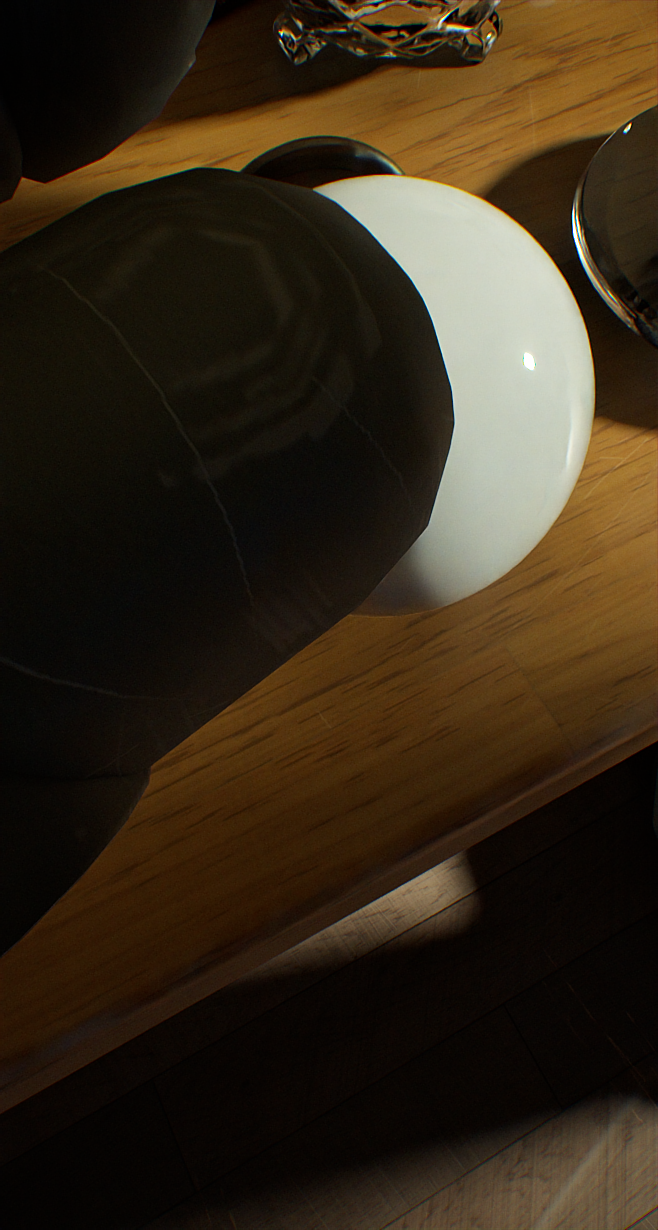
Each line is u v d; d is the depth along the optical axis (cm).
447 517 12.9
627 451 20.3
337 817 16.7
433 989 99.6
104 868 16.3
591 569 19.0
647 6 27.7
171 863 16.3
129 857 16.3
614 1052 96.8
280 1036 97.5
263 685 17.8
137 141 25.0
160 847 16.4
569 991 99.5
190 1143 93.1
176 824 16.6
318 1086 95.4
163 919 15.9
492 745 17.3
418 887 104.4
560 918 102.9
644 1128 93.7
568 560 19.1
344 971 100.4
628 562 19.0
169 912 15.9
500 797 17.0
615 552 19.2
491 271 12.3
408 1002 99.0
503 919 102.8
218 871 16.2
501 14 27.6
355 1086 95.4
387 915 103.0
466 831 17.2
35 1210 90.5
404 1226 89.9
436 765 17.1
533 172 24.4
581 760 17.5
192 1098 94.9
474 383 12.1
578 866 105.5
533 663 18.0
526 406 12.6
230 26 27.3
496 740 17.3
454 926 102.5
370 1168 92.1
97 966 15.5
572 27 27.3
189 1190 91.2
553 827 107.4
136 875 16.2
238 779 17.0
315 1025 98.0
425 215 12.5
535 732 17.4
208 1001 99.0
